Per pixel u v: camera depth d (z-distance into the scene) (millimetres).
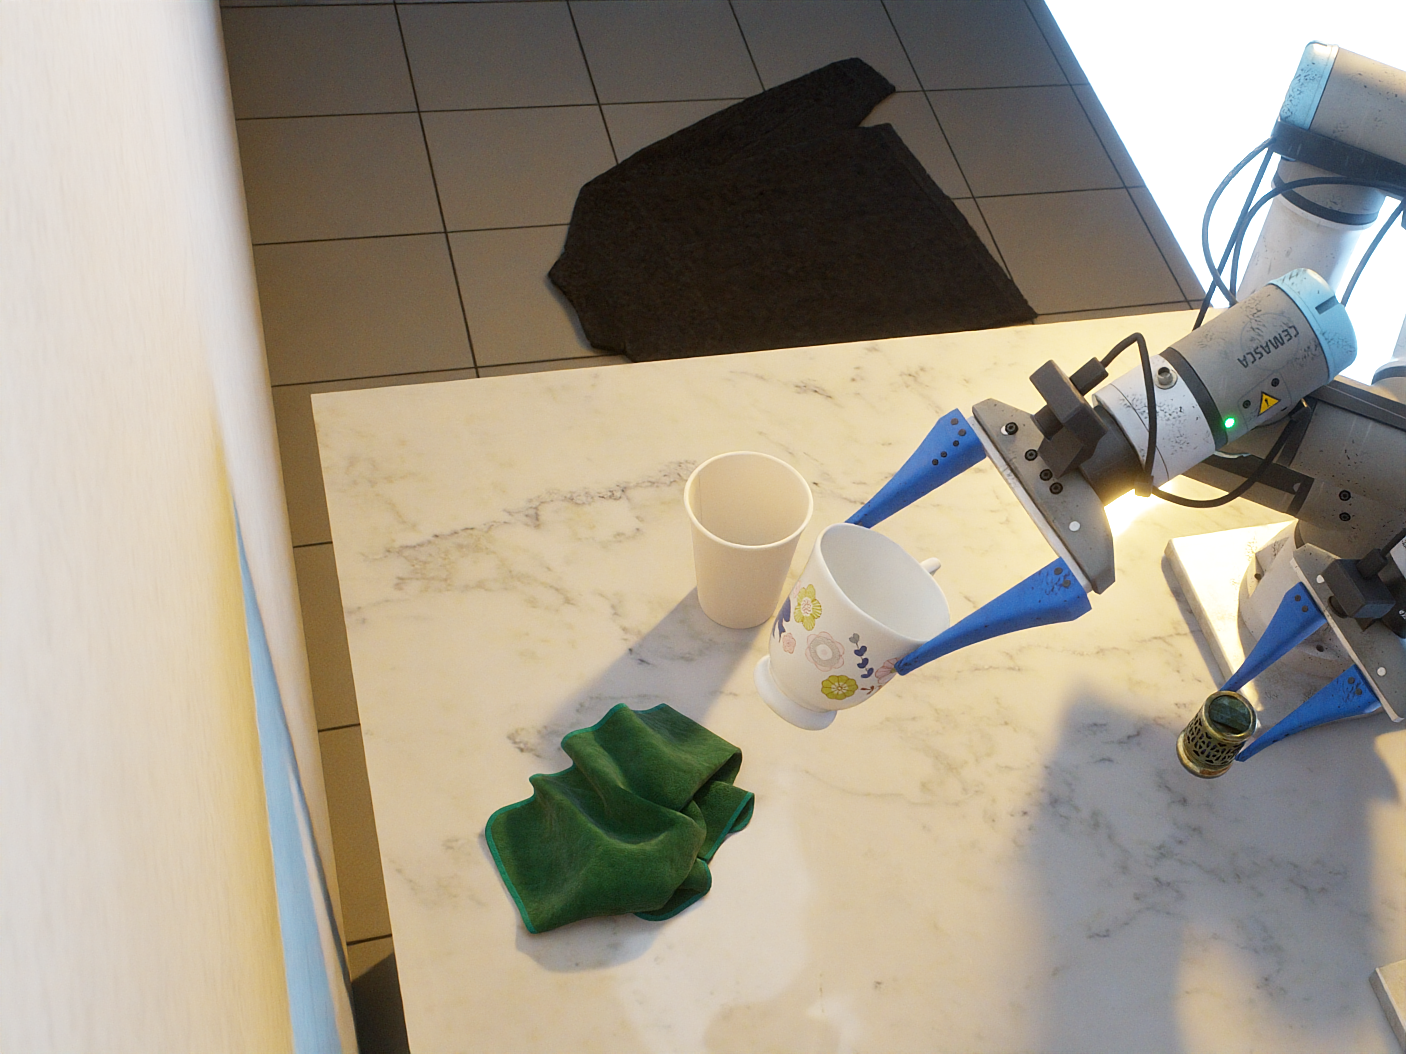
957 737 1244
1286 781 1281
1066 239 2999
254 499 1587
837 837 1174
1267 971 1180
